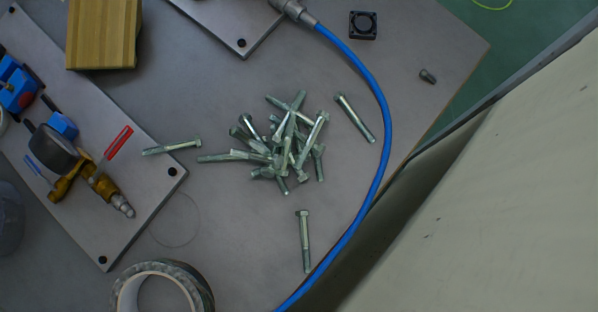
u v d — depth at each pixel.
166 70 0.537
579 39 0.371
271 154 0.486
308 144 0.482
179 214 0.513
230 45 0.524
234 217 0.512
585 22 0.354
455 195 0.447
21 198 0.518
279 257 0.505
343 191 0.514
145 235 0.511
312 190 0.514
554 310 0.147
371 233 0.824
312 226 0.509
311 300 0.848
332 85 0.531
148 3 0.551
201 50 0.540
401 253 0.478
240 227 0.510
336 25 0.541
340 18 0.542
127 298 0.468
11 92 0.490
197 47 0.541
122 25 0.508
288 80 0.532
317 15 0.543
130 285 0.463
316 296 0.830
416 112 0.525
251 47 0.524
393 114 0.525
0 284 0.503
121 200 0.485
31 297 0.501
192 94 0.532
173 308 0.498
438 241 0.380
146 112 0.531
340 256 0.995
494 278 0.222
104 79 0.538
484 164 0.424
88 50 0.506
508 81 0.567
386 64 0.533
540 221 0.217
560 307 0.144
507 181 0.319
